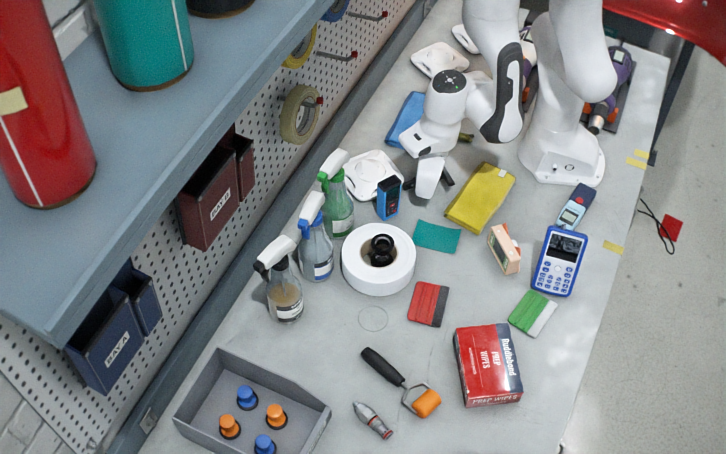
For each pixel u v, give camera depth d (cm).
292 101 139.5
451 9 218.8
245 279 158.7
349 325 154.5
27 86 57.0
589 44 145.0
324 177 147.2
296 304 149.5
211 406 142.8
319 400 137.5
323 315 155.9
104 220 68.3
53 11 78.2
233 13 86.4
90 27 85.6
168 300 129.3
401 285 158.2
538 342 151.8
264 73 80.8
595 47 145.6
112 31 71.8
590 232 168.8
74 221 68.2
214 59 81.8
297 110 140.6
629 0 238.2
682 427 230.4
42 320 61.6
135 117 76.4
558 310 156.4
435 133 158.8
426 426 140.9
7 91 56.0
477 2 134.6
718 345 249.0
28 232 67.4
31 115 59.2
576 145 172.1
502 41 139.5
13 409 96.8
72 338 98.8
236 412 142.1
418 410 140.0
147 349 127.9
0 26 51.5
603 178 178.8
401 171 179.7
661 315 257.3
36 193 66.3
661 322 255.5
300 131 147.3
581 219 171.1
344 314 156.1
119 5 68.7
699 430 229.4
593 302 157.4
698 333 252.3
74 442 113.2
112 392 120.6
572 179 177.2
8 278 64.2
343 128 183.2
